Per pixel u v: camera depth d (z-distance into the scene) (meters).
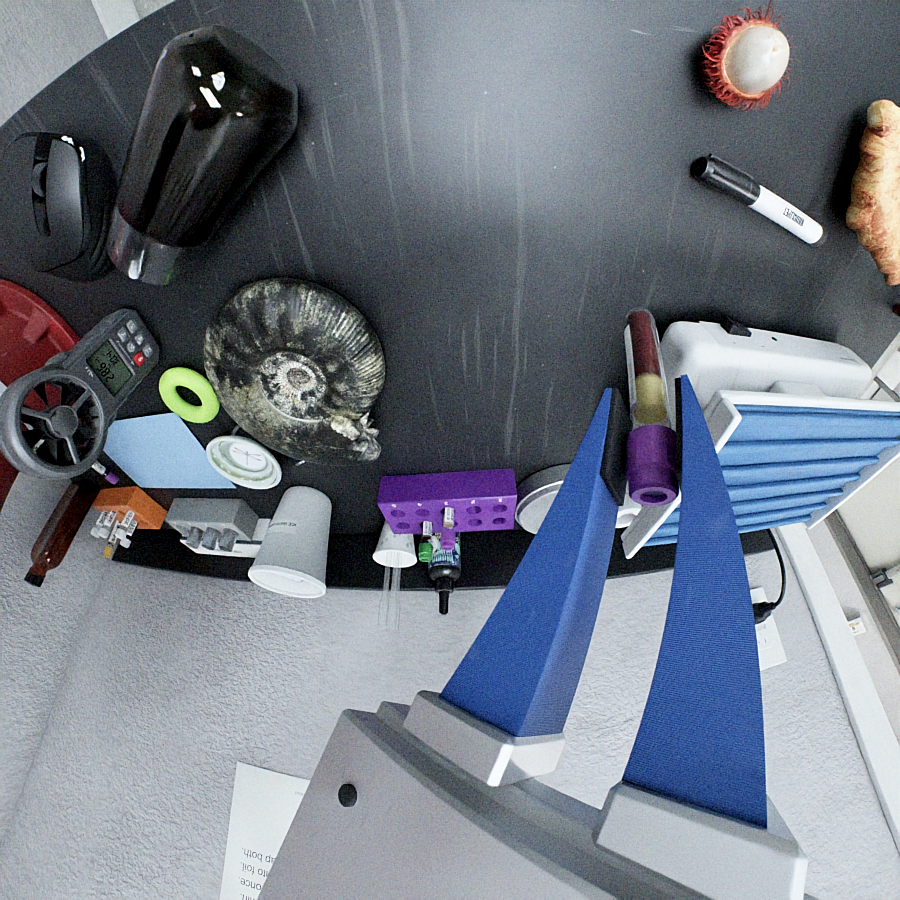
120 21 0.322
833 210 0.137
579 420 0.332
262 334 0.211
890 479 1.165
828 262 0.168
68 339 0.221
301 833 0.057
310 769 0.319
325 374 0.241
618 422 0.095
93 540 0.507
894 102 0.076
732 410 0.154
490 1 0.091
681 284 0.213
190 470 0.398
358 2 0.090
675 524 0.268
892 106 0.072
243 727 0.352
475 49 0.111
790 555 0.408
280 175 0.162
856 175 0.108
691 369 0.209
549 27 0.099
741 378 0.207
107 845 0.211
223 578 0.499
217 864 0.222
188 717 0.353
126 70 0.092
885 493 1.197
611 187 0.167
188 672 0.400
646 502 0.088
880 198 0.100
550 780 0.295
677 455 0.072
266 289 0.196
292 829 0.059
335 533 0.533
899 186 0.092
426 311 0.246
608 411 0.094
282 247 0.201
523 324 0.253
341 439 0.282
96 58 0.082
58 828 0.209
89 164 0.115
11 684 0.274
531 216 0.188
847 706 0.244
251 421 0.271
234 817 0.266
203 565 0.512
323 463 0.319
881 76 0.070
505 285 0.228
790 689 0.290
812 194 0.134
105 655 0.404
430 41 0.108
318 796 0.063
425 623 0.447
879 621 1.075
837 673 0.273
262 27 0.093
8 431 0.120
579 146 0.150
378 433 0.351
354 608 0.468
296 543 0.369
